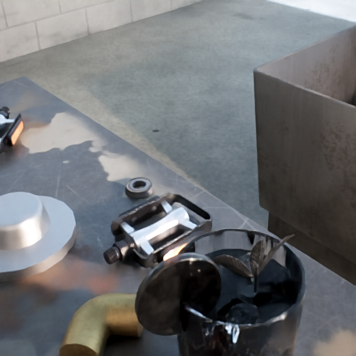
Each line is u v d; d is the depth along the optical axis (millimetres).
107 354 412
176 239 493
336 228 1548
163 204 549
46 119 754
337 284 464
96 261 501
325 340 414
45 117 759
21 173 637
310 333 421
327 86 1829
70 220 535
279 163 1622
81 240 528
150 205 544
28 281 482
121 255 490
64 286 475
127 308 409
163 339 422
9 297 467
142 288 267
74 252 513
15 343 424
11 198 525
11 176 632
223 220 545
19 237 493
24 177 629
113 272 488
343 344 411
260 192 1764
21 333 433
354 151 1367
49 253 495
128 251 493
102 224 548
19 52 3443
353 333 419
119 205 574
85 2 3624
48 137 709
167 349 413
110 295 420
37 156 669
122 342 421
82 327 392
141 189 584
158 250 482
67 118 754
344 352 404
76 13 3610
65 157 664
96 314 405
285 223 1776
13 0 3278
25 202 518
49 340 425
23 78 884
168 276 269
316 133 1445
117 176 623
